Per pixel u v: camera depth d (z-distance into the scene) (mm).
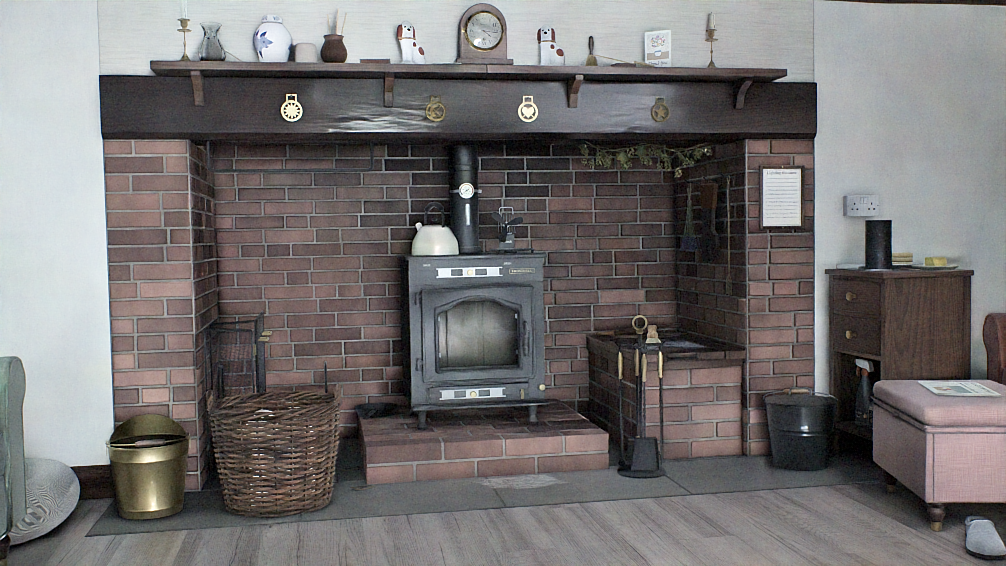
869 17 4201
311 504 3467
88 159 3665
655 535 3144
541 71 3787
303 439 3398
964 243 4332
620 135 4013
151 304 3731
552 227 4852
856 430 4027
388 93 3794
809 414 3886
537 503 3526
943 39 4268
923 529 3155
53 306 3667
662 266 4964
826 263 4219
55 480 3283
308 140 3864
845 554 2926
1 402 2805
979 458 3071
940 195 4300
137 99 3665
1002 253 4368
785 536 3109
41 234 3648
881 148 4240
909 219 4279
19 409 2923
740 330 4238
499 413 4511
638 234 4934
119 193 3696
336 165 4650
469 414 4495
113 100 3650
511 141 4054
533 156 4825
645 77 3936
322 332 4674
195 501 3639
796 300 4201
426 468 3887
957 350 3851
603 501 3555
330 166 4646
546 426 4180
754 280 4169
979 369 4374
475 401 4168
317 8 3793
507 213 4812
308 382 4674
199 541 3170
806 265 4208
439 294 4094
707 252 4422
